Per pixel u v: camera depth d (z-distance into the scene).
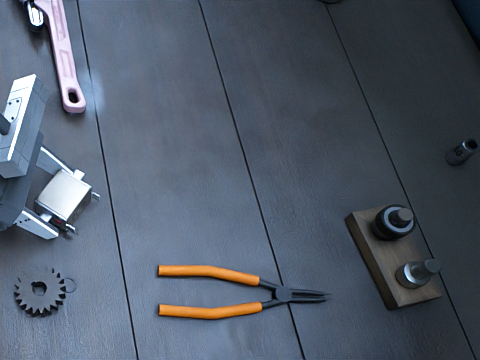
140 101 0.572
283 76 0.577
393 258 0.473
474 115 0.548
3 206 0.434
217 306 0.479
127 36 0.609
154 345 0.467
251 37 0.601
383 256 0.474
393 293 0.461
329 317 0.471
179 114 0.563
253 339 0.466
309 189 0.522
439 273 0.483
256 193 0.523
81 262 0.501
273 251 0.498
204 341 0.467
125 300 0.485
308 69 0.580
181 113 0.564
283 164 0.534
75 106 0.552
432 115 0.550
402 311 0.470
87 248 0.507
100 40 0.608
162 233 0.510
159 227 0.512
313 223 0.507
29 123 0.386
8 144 0.372
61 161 0.506
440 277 0.482
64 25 0.595
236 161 0.538
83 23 0.620
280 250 0.498
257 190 0.524
